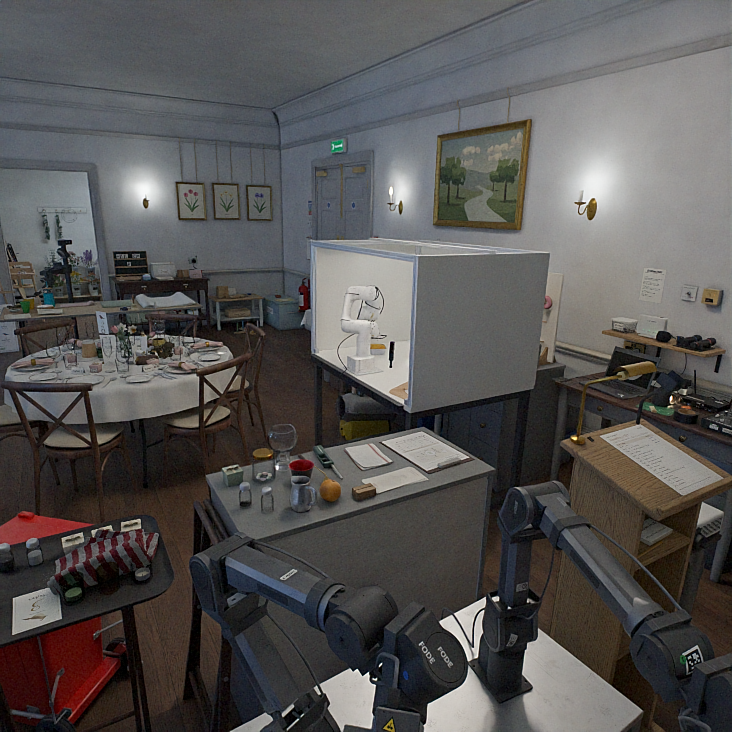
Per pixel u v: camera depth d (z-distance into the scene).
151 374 3.310
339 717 0.935
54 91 6.583
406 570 1.855
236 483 1.784
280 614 1.623
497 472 3.471
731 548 2.710
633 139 3.347
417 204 5.383
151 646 2.226
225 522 1.715
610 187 3.526
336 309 3.433
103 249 7.350
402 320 3.714
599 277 3.685
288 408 4.920
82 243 9.899
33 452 2.936
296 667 1.713
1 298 6.927
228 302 8.454
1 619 1.332
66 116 6.772
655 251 3.318
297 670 1.718
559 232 3.926
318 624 0.628
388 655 0.546
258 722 0.923
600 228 3.629
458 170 4.752
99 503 2.982
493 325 2.589
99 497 2.976
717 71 2.891
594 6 3.410
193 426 3.268
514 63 4.083
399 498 1.731
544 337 3.509
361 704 0.960
